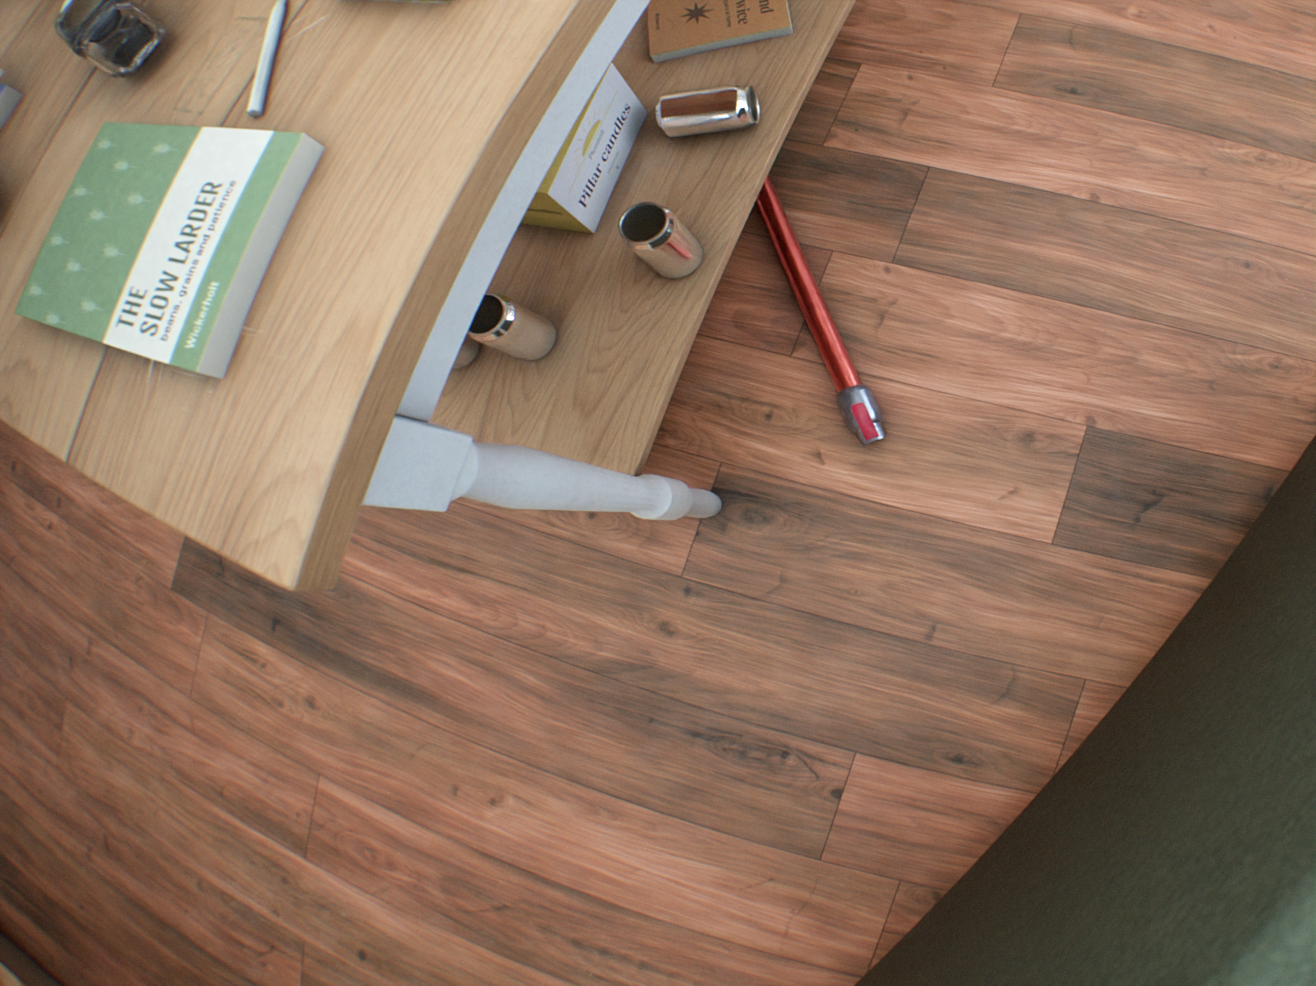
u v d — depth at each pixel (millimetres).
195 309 308
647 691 999
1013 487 1078
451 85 360
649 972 881
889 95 1241
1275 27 1288
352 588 1026
